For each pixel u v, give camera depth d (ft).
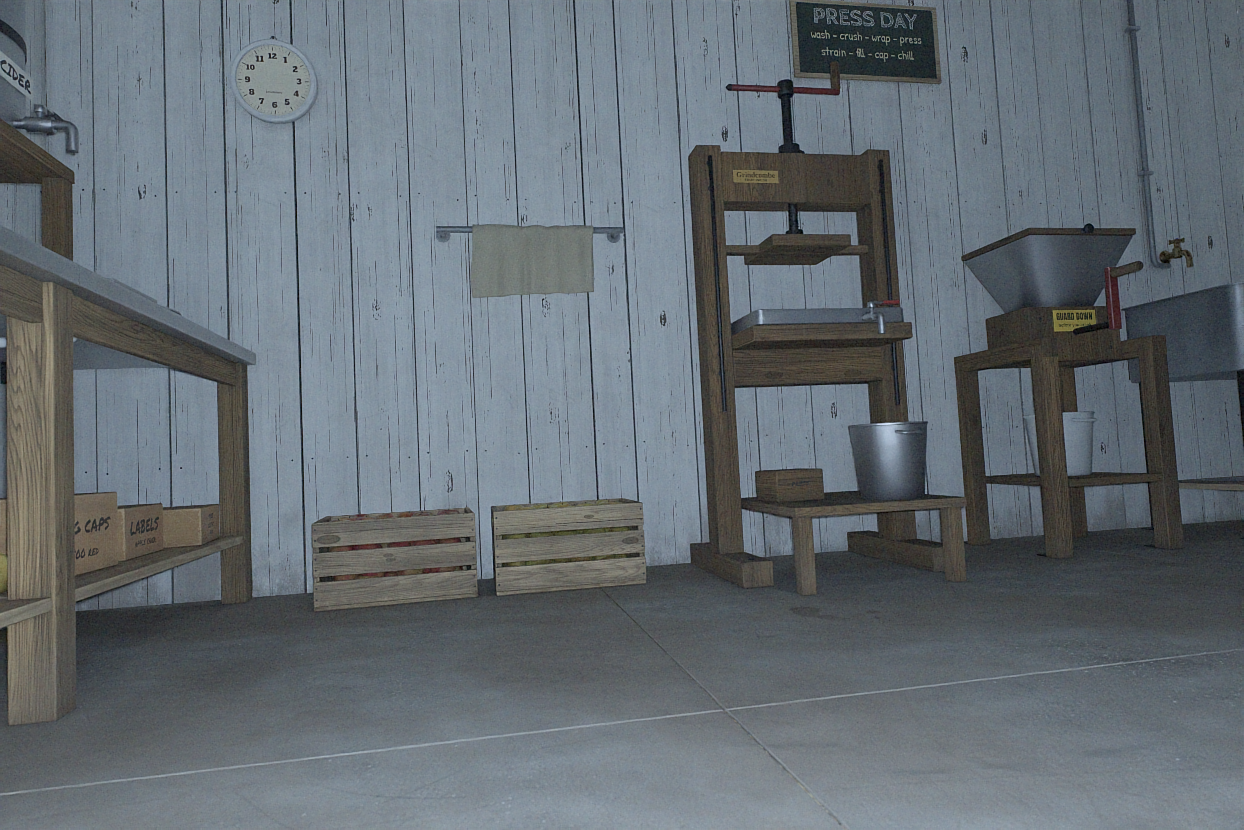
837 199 8.403
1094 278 8.653
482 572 8.570
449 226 8.493
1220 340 8.804
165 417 8.067
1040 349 8.104
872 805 2.769
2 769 3.548
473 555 7.456
